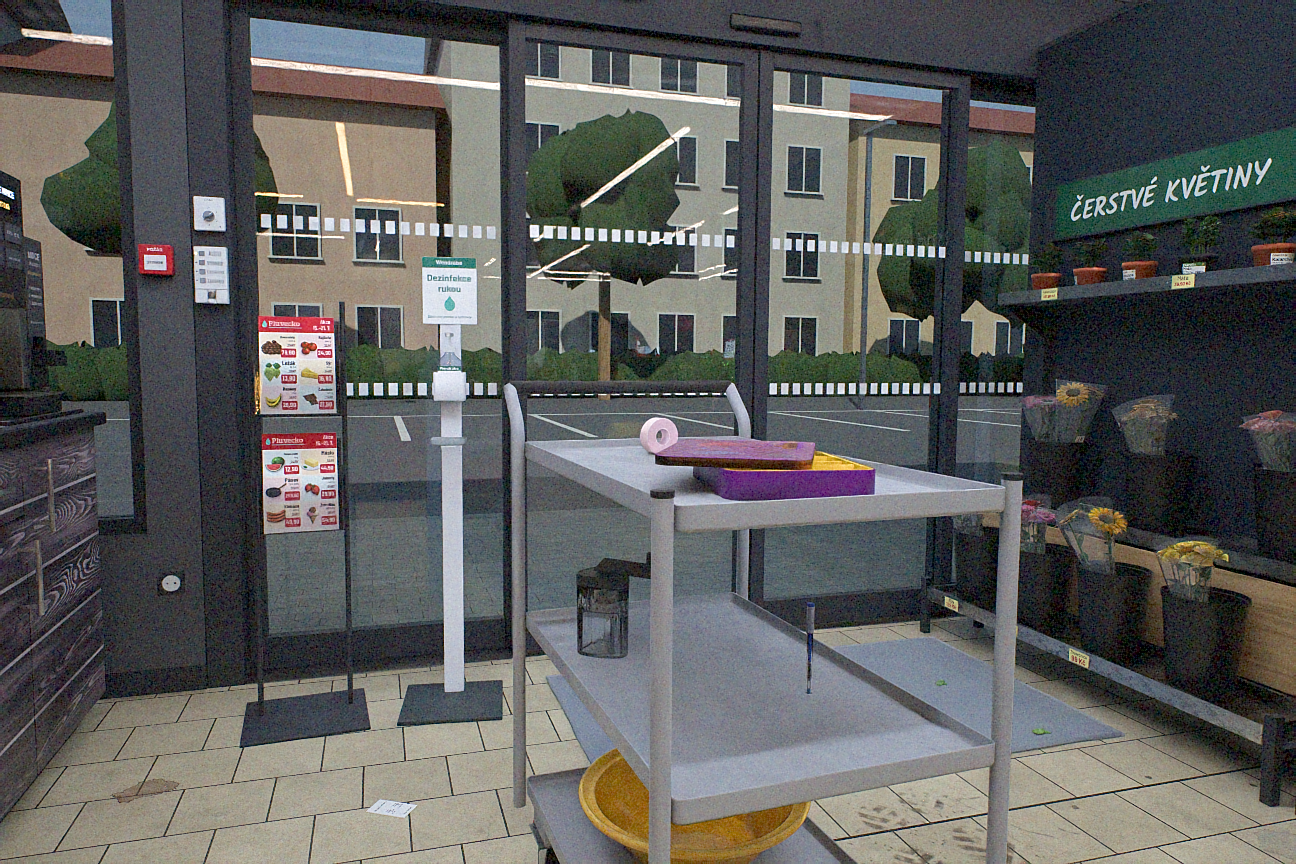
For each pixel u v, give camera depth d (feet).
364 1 9.166
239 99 9.063
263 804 6.742
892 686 4.307
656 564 3.044
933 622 11.577
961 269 11.541
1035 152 11.520
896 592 11.658
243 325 9.251
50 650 6.845
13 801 6.120
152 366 8.679
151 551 8.815
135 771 7.269
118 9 8.512
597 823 4.520
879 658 10.102
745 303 10.661
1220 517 9.094
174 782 7.084
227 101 8.761
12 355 7.181
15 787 6.157
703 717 4.036
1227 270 8.123
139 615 8.831
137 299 8.764
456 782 7.108
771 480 3.573
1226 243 8.977
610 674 4.578
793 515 3.206
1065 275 11.058
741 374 10.724
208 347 8.817
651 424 5.208
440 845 6.188
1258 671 7.748
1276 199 8.400
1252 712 7.363
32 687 6.482
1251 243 8.723
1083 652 8.599
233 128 9.069
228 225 8.779
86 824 6.446
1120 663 8.532
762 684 4.453
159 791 6.937
